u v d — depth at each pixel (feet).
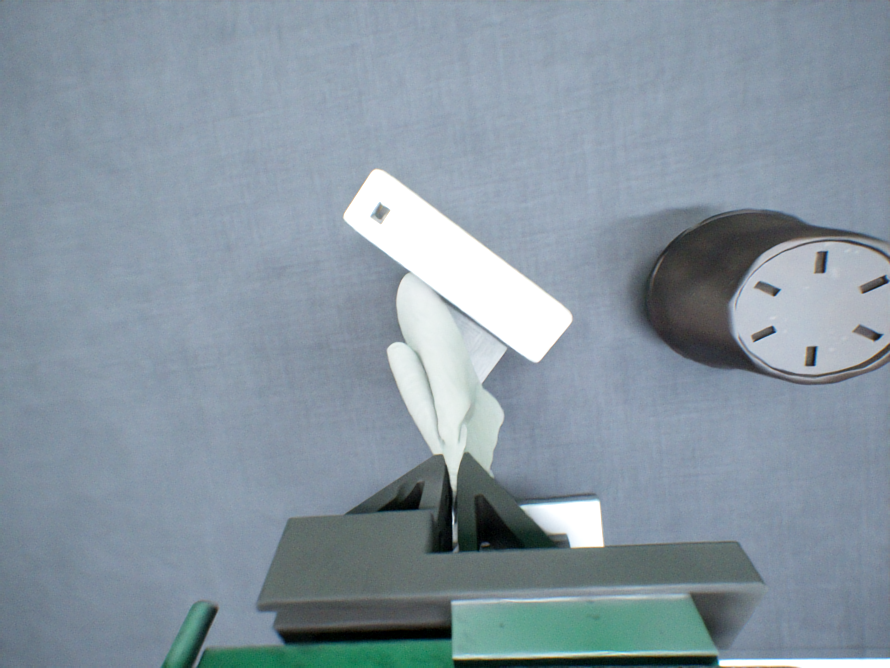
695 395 0.971
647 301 0.839
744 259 0.566
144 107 1.011
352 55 0.943
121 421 1.146
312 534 0.259
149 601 1.224
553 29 0.891
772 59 0.858
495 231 0.965
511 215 0.956
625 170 0.917
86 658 1.278
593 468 1.023
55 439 1.177
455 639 0.208
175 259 1.060
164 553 1.194
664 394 0.979
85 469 1.181
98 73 1.011
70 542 1.223
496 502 0.355
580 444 1.018
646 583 0.212
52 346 1.134
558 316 0.771
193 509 1.163
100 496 1.189
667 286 0.772
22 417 1.177
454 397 0.482
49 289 1.110
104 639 1.261
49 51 1.016
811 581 1.006
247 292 1.053
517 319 0.779
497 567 0.227
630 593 0.214
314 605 0.228
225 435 1.119
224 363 1.088
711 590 0.210
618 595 0.215
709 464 0.991
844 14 0.834
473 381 0.637
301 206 1.005
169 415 1.128
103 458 1.169
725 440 0.979
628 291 0.953
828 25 0.839
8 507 1.227
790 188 0.888
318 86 0.960
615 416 0.999
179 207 1.039
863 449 0.950
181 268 1.062
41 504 1.214
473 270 0.765
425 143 0.953
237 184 1.014
